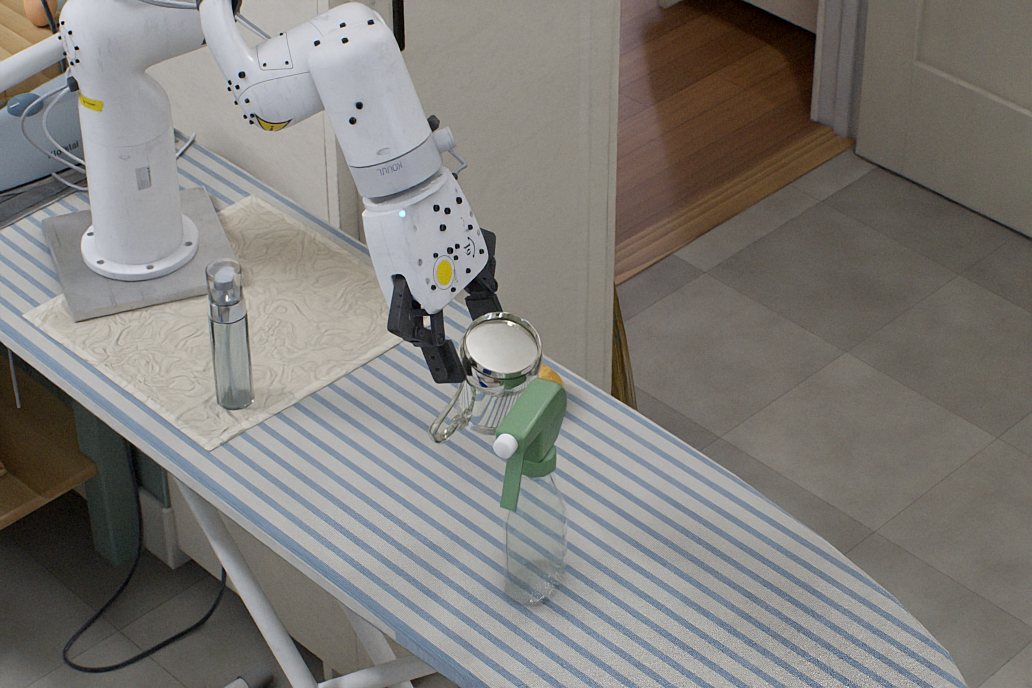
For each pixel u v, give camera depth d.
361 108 1.907
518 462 1.964
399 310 1.961
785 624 2.055
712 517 2.167
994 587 3.345
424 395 2.309
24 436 3.313
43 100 2.600
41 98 2.370
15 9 2.931
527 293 2.964
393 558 2.123
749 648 2.032
